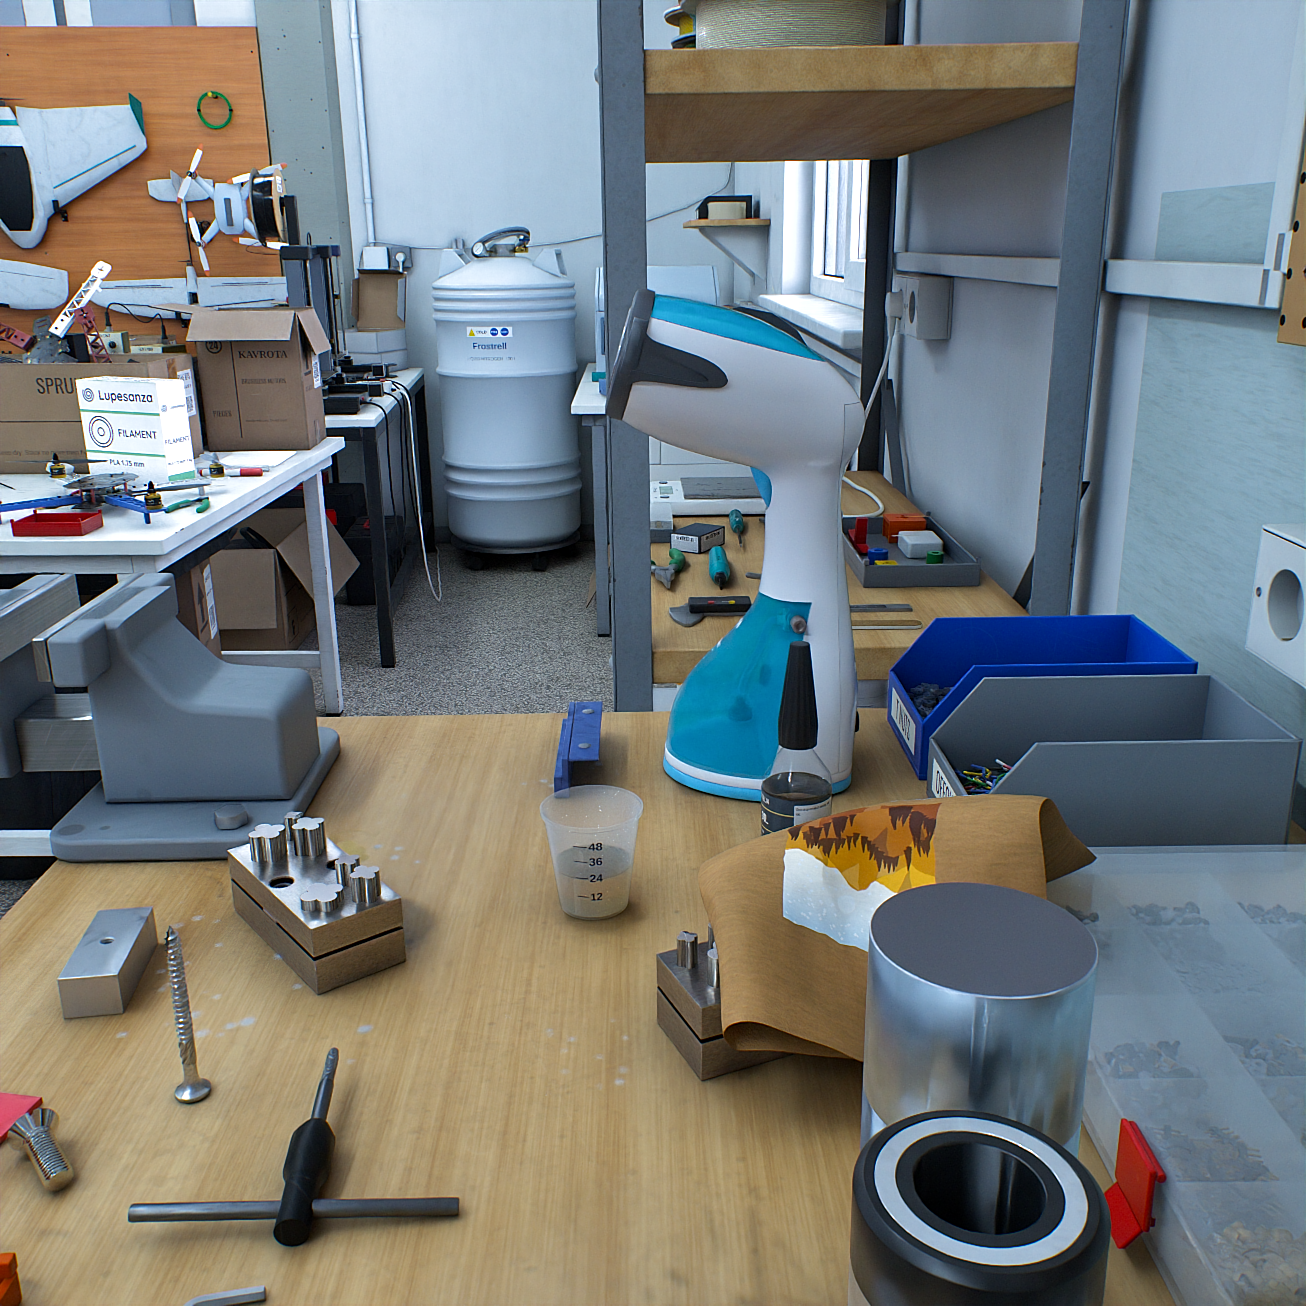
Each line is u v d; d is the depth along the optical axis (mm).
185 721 720
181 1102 502
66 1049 537
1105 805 658
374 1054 530
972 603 1243
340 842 718
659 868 683
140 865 695
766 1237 430
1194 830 663
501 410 4708
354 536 4471
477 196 5028
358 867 589
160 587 770
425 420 5119
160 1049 536
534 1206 445
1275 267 753
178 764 728
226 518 2527
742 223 3696
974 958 235
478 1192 452
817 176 3293
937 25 1644
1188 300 875
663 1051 529
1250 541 821
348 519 4841
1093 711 751
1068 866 561
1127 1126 422
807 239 3388
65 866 695
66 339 2836
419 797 774
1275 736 671
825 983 494
